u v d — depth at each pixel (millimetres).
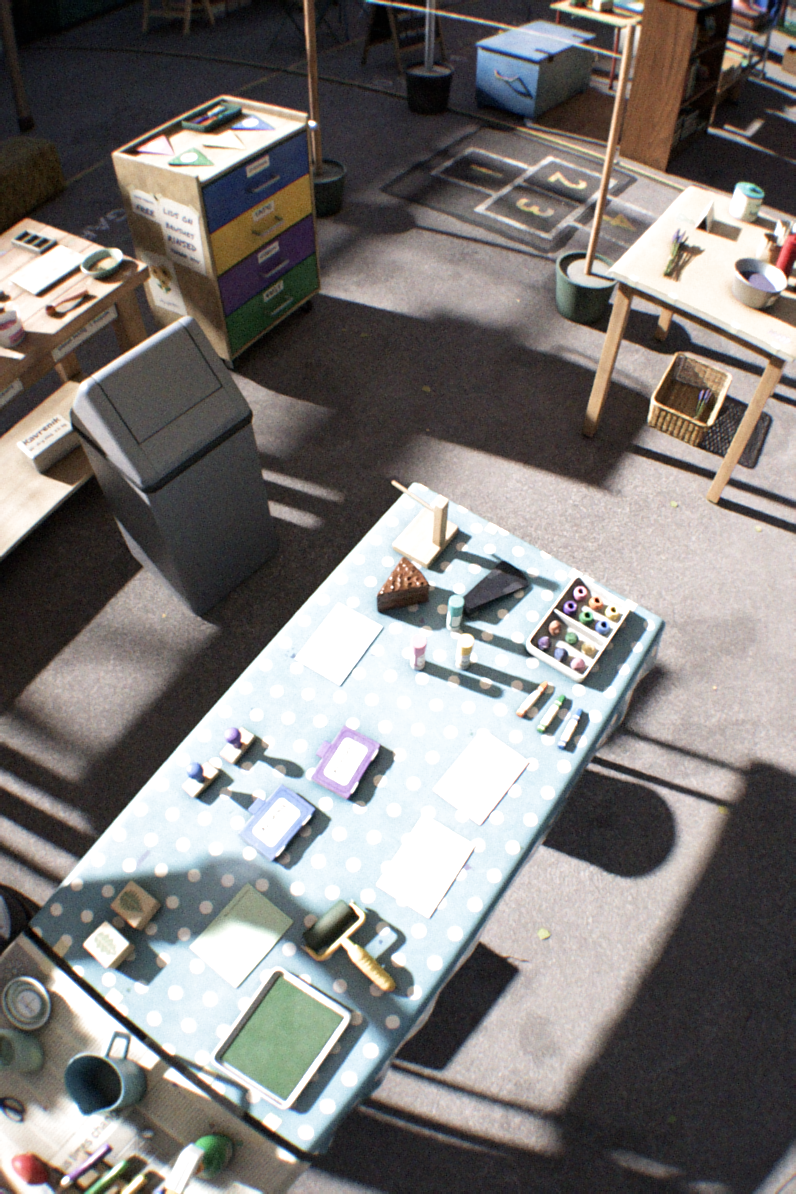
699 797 2055
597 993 1774
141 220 2460
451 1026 1733
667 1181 1469
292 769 1357
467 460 2691
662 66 3409
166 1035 1099
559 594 1561
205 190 2213
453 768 1361
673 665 2276
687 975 1790
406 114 4222
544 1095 1633
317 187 3359
